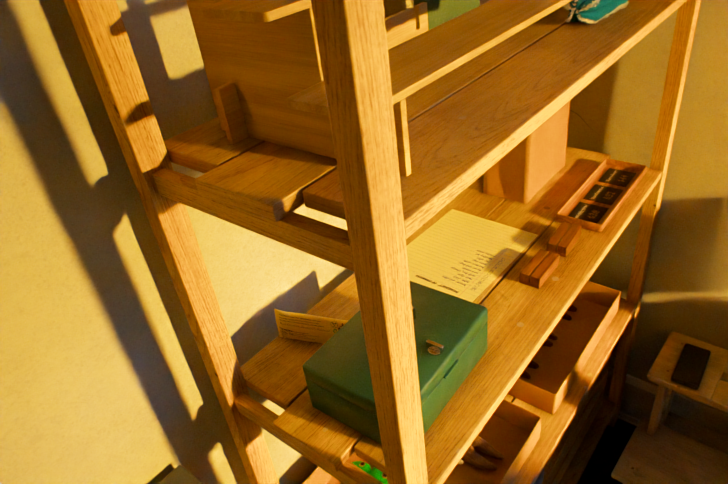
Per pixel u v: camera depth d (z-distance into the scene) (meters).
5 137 0.625
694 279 1.527
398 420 0.603
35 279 0.693
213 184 0.614
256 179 0.612
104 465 0.847
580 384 1.377
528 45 0.908
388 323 0.529
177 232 0.759
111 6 0.614
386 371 0.568
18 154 0.640
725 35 1.210
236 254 0.939
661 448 1.544
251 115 0.691
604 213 1.224
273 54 0.611
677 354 1.510
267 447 1.147
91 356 0.781
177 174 0.695
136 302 0.814
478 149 0.612
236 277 0.953
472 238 1.211
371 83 0.415
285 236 0.581
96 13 0.604
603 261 1.678
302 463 1.263
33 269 0.688
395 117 0.547
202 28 0.666
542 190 1.345
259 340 1.041
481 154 0.601
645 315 1.679
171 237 0.754
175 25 0.746
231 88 0.677
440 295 0.927
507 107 0.701
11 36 0.604
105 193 0.733
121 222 0.761
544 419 1.306
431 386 0.786
